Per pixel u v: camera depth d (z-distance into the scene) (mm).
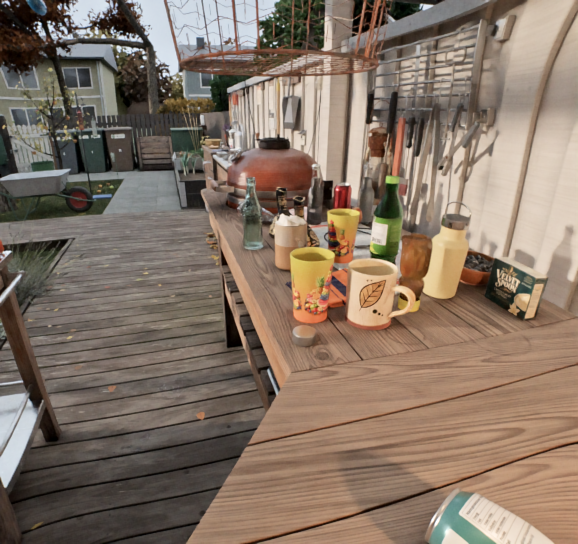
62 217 5058
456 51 1085
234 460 1482
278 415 478
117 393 1839
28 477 1377
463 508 292
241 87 4223
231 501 369
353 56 362
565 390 513
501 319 703
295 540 332
